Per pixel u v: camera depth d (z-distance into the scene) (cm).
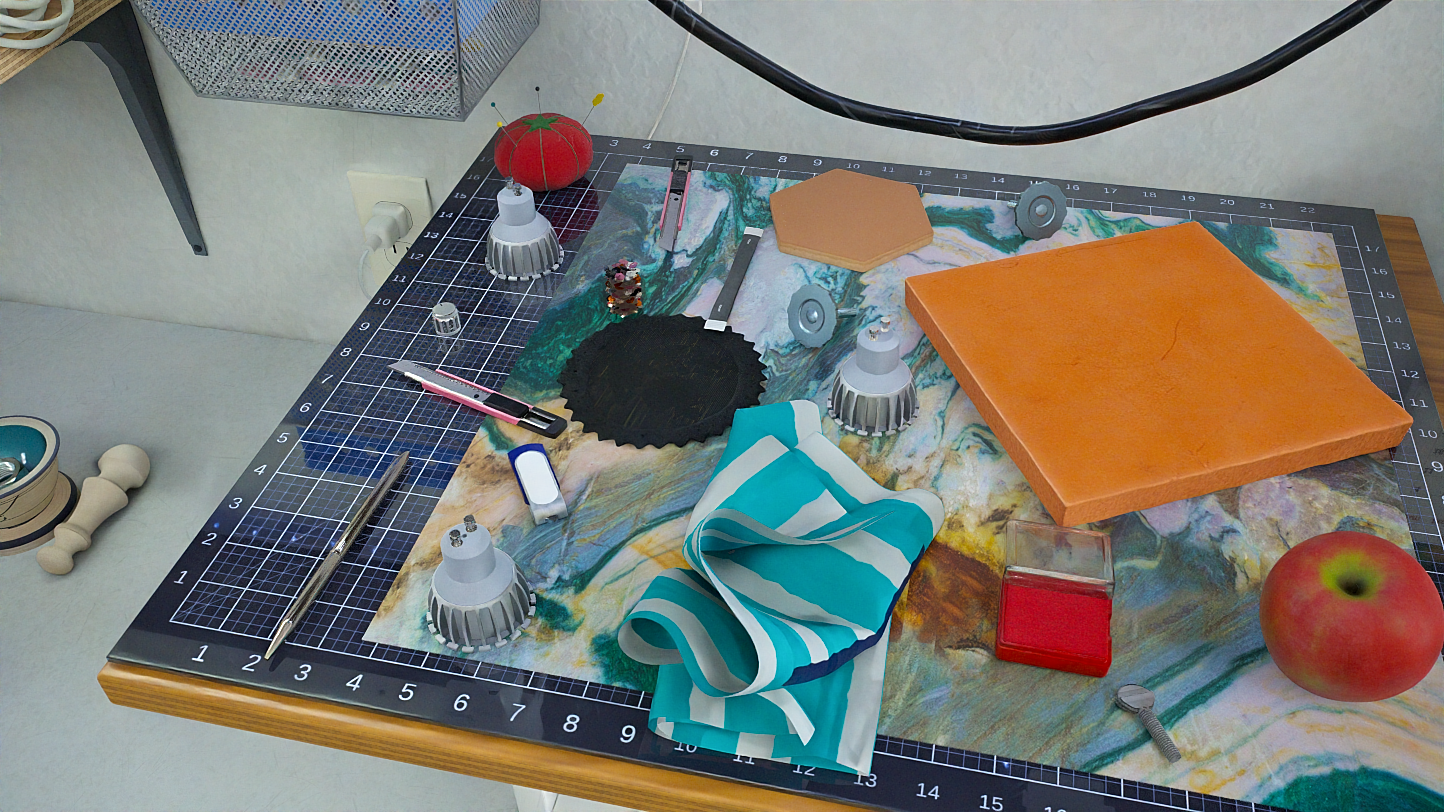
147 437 103.7
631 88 89.0
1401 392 66.8
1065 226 79.8
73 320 116.6
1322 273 75.2
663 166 86.9
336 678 54.1
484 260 78.5
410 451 65.1
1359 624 47.7
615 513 61.2
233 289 112.3
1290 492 61.2
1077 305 70.0
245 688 54.5
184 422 105.1
